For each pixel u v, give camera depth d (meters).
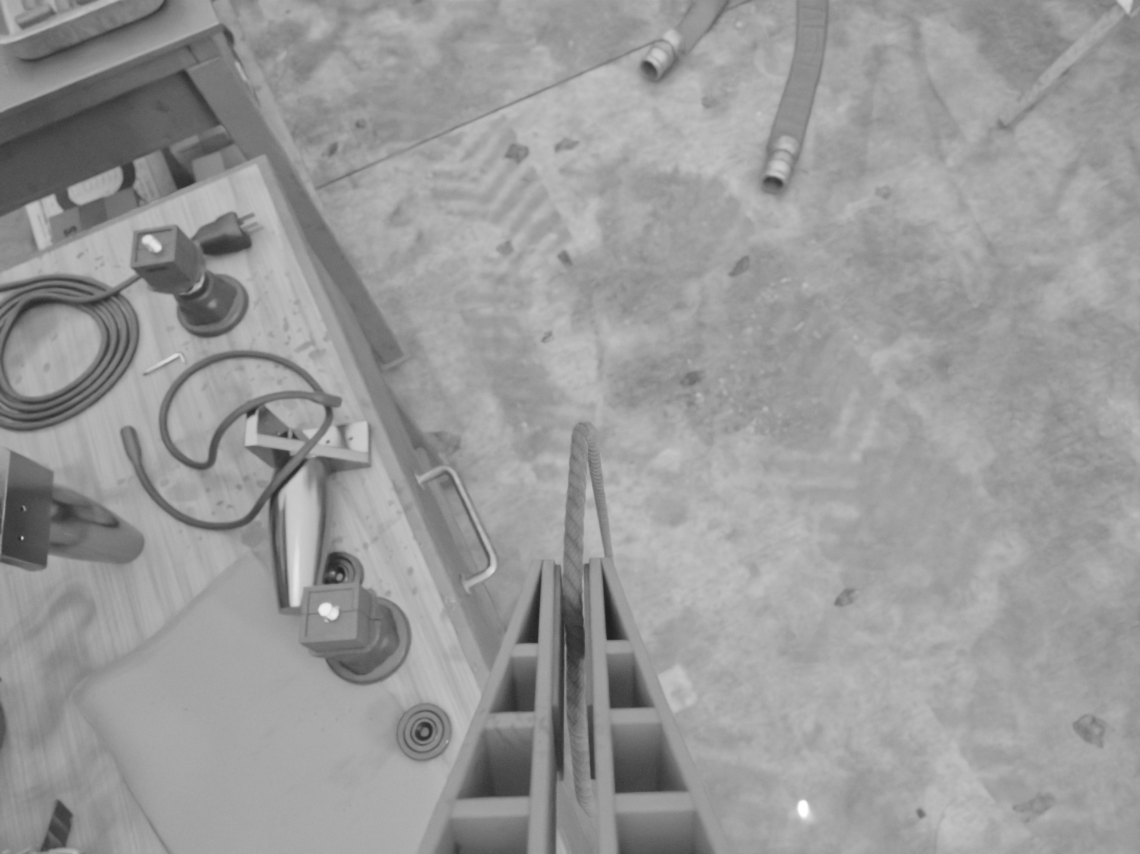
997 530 1.444
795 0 2.001
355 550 0.606
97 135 0.995
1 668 0.591
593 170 1.837
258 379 0.672
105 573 0.614
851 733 1.330
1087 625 1.369
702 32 1.976
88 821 0.545
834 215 1.739
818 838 1.274
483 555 1.498
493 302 1.717
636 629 0.113
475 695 0.558
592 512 1.515
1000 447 1.505
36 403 0.676
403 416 1.247
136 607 0.602
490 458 1.575
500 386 1.636
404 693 0.562
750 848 1.274
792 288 1.675
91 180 1.515
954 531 1.449
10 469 0.478
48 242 1.464
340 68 2.028
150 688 0.570
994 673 1.350
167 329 0.699
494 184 1.842
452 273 1.755
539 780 0.091
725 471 1.527
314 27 2.094
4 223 1.909
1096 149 1.755
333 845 0.525
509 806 0.089
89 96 0.900
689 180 1.805
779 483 1.510
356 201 1.854
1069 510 1.448
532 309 1.703
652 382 1.613
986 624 1.382
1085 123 1.784
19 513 0.478
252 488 0.633
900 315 1.630
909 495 1.482
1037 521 1.445
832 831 1.276
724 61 1.938
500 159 1.871
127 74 0.899
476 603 0.741
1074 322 1.595
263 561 0.606
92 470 0.650
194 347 0.689
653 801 0.089
